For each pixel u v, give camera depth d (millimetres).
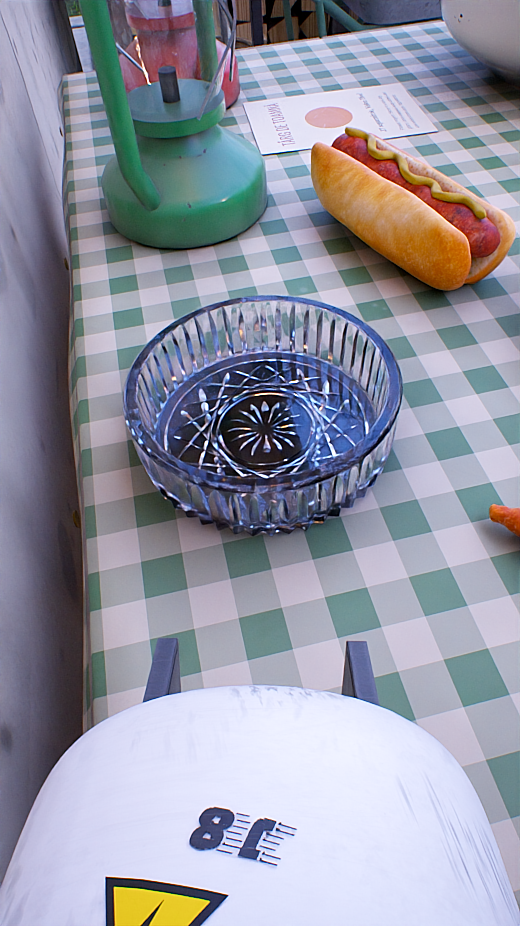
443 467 286
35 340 445
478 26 490
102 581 258
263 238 416
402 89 556
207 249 411
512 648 231
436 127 507
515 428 299
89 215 447
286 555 261
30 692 284
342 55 619
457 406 310
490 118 512
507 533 262
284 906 66
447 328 348
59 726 315
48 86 842
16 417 356
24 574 311
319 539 265
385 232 362
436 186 354
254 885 68
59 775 92
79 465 309
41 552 348
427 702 220
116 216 412
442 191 368
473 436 297
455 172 459
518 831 194
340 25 2413
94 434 311
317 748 85
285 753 84
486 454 290
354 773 83
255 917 65
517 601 243
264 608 246
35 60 767
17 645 281
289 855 71
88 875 73
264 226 425
